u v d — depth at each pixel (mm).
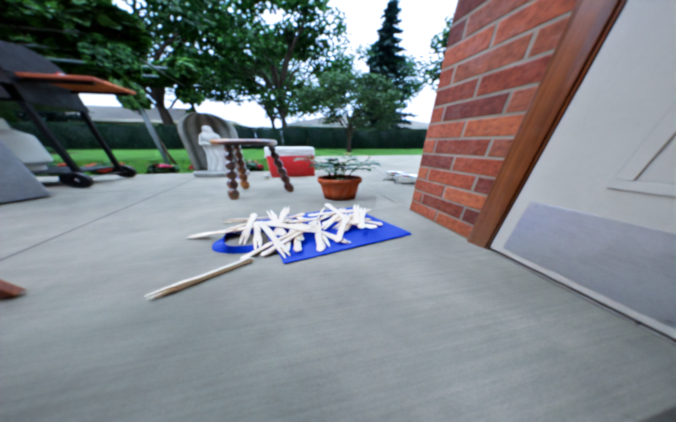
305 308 373
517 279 455
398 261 523
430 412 229
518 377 264
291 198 1116
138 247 588
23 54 1106
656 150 295
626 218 334
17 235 661
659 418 225
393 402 238
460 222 665
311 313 362
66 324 338
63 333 322
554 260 437
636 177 316
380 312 365
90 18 2351
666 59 279
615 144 333
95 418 223
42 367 274
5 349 297
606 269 364
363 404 236
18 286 400
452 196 679
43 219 799
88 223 761
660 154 295
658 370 273
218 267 495
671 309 306
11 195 1000
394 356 289
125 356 288
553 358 287
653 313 323
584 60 345
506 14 448
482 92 527
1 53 1014
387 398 242
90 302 385
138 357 287
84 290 416
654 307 321
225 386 253
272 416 225
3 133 1238
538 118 413
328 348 300
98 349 298
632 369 274
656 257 311
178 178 1731
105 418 223
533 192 455
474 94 549
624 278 346
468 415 227
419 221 792
